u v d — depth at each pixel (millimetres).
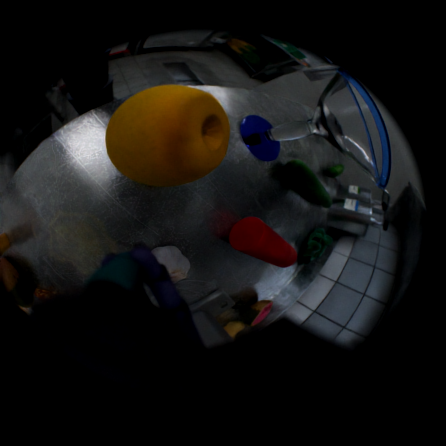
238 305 270
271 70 654
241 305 278
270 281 304
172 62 479
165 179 67
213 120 59
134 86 523
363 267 242
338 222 383
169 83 640
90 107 146
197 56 496
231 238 172
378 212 346
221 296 200
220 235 178
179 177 68
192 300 191
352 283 231
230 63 690
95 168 91
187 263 129
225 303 207
